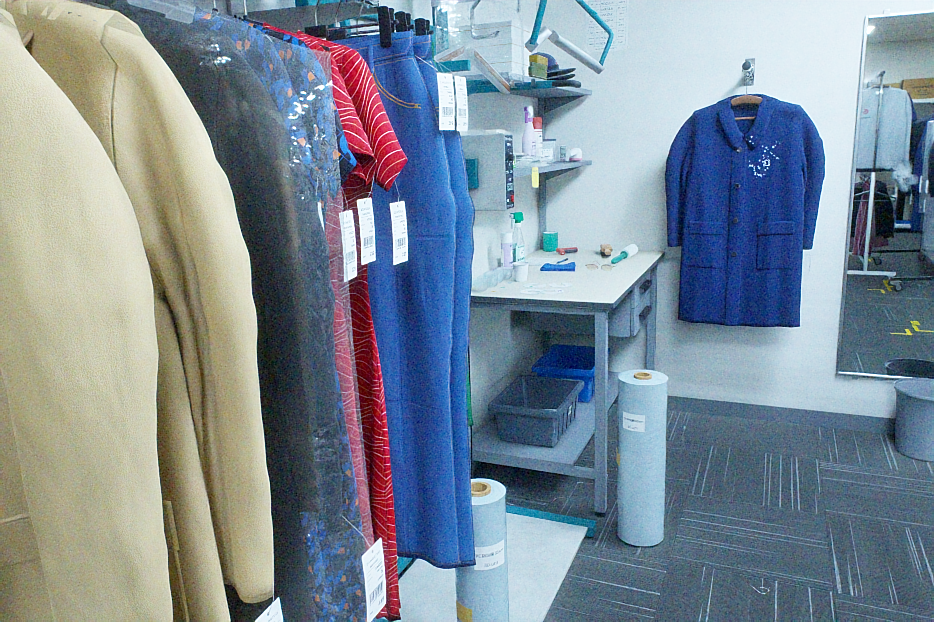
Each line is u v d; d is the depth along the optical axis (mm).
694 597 2198
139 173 678
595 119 3543
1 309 576
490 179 2432
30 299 566
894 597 2162
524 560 2338
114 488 609
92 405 590
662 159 3457
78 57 668
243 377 701
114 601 637
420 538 1461
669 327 3625
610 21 3410
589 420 3106
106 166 580
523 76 2573
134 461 609
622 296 2605
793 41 3126
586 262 3295
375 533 1238
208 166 661
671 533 2558
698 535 2539
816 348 3367
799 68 3139
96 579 630
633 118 3469
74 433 594
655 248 3565
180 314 702
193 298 742
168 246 694
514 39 2498
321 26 1287
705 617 2105
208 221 661
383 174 1068
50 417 592
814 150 3004
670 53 3337
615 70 3453
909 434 3056
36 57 704
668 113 3399
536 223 3731
